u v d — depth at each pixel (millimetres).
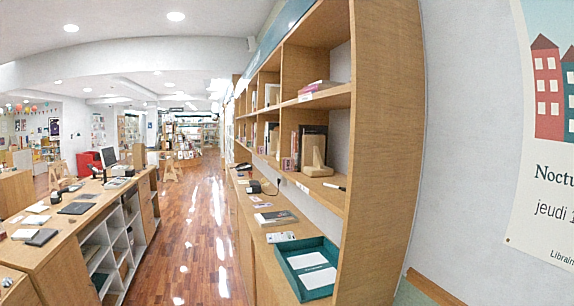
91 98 5488
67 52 2233
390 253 595
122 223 1655
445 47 470
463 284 413
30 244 588
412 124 547
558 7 136
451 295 435
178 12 2132
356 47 463
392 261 605
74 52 2284
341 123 1006
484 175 396
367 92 488
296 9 790
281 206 1606
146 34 2593
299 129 983
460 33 414
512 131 322
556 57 184
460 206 460
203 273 2023
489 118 378
